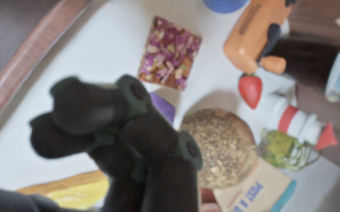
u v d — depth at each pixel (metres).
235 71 0.245
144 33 0.151
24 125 0.123
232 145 0.158
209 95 0.232
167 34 0.156
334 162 0.559
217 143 0.159
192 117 0.189
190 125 0.180
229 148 0.157
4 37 0.594
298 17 0.260
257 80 0.230
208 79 0.219
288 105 0.300
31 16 0.623
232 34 0.198
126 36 0.144
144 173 0.056
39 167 0.141
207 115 0.178
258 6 0.188
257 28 0.184
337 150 0.484
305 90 0.395
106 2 0.125
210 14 0.183
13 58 0.088
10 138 0.120
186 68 0.181
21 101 0.117
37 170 0.141
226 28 0.204
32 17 0.627
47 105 0.129
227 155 0.156
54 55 0.119
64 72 0.127
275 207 0.290
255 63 0.201
